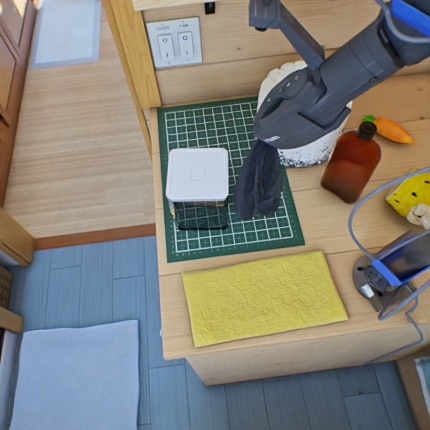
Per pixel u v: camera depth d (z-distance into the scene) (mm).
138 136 2153
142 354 1573
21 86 2361
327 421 1426
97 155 2100
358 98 1000
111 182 2007
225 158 749
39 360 1567
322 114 508
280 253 798
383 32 432
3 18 2199
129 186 1989
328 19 860
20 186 2022
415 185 748
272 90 543
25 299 1712
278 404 1461
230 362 970
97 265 1776
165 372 1535
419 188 744
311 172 893
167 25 818
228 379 1372
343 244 801
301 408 1451
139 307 1670
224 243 811
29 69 2473
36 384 1522
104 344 1586
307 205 851
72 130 2198
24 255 1722
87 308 1678
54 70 2457
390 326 716
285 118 512
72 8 2759
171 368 1541
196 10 803
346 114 517
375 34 420
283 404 1460
